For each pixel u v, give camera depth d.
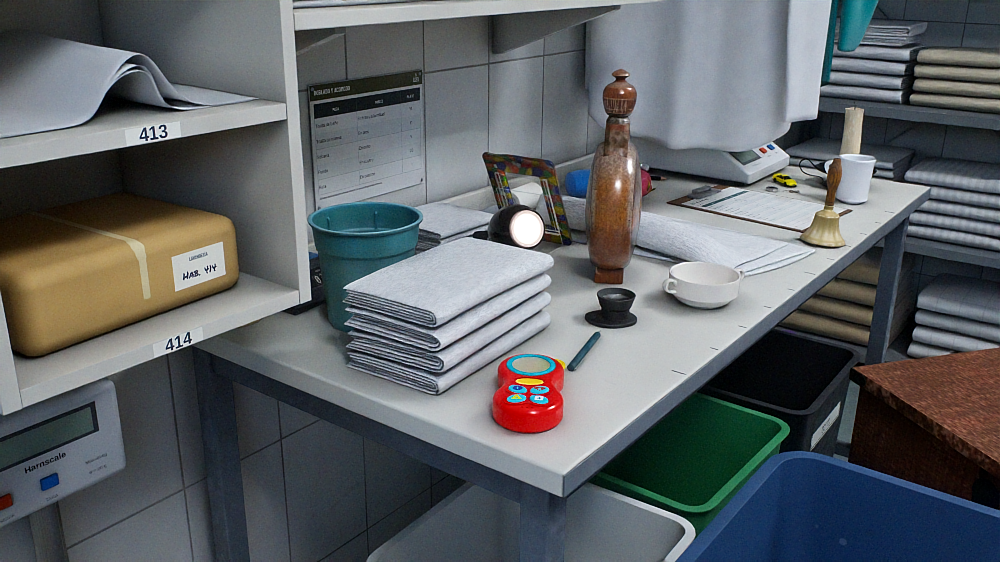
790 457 1.349
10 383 0.824
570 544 1.609
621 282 1.513
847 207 1.988
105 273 0.929
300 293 1.087
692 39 1.924
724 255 1.574
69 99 0.904
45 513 1.191
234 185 1.105
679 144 1.999
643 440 1.992
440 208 1.637
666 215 1.914
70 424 1.171
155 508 1.432
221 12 1.034
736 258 1.581
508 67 1.923
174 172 1.174
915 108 2.888
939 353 3.057
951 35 3.129
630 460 2.021
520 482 1.047
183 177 1.165
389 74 1.638
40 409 1.138
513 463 1.008
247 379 1.324
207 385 1.382
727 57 1.925
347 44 1.547
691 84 1.958
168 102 0.990
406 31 1.654
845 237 1.779
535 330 1.294
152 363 1.371
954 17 3.109
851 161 1.977
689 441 1.920
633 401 1.123
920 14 3.169
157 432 1.405
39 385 0.848
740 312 1.404
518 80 1.961
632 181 1.428
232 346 1.278
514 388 1.079
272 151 1.046
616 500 1.530
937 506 1.257
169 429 1.422
